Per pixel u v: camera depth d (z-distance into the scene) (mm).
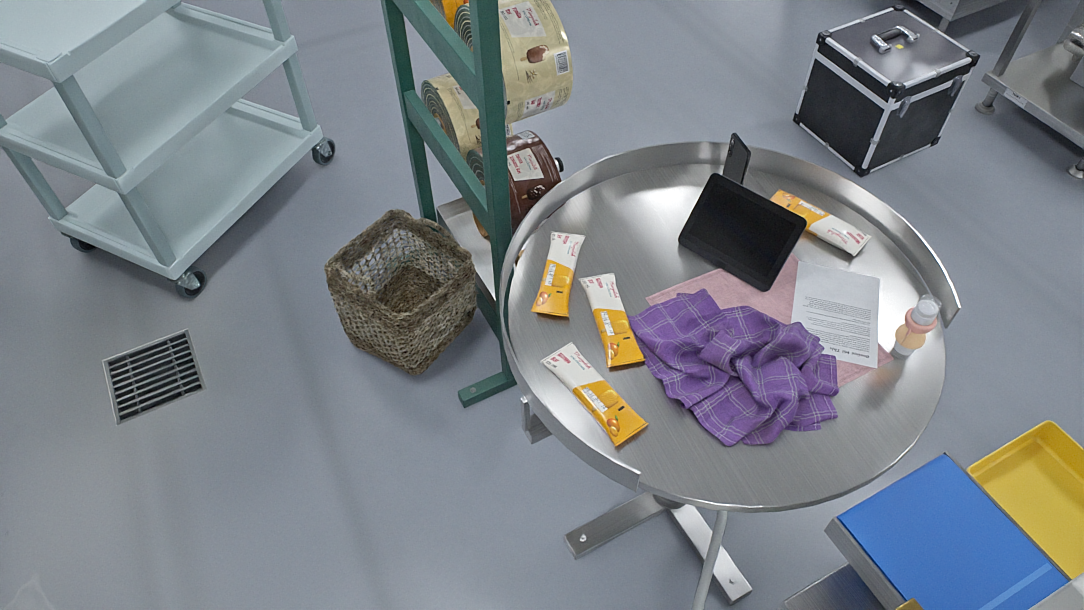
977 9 3187
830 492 1172
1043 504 1214
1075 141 2695
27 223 2671
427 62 3247
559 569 1901
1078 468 1237
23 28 1887
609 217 1545
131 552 1938
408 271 2427
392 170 2825
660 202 1570
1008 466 1255
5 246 2603
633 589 1869
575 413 1263
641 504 1973
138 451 2115
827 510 1990
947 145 2883
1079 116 2730
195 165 2617
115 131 2185
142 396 2349
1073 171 2765
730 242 1438
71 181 2803
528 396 1269
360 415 2180
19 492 2043
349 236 2618
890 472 2055
